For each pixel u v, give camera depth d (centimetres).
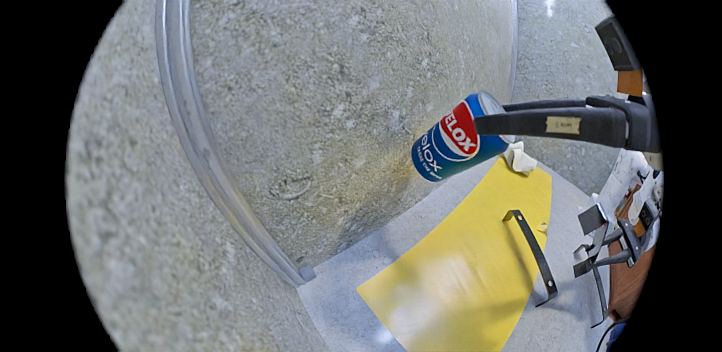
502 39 26.4
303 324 13.2
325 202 18.7
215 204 9.4
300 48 9.5
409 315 17.1
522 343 8.4
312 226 19.3
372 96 15.4
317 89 12.1
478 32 19.4
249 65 8.1
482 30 19.8
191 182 6.7
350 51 11.7
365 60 12.9
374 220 26.8
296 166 14.5
